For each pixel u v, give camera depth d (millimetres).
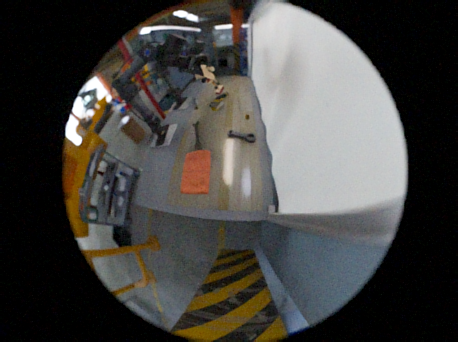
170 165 493
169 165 493
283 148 312
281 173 353
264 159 475
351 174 85
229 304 207
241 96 702
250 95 705
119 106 2351
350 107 65
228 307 188
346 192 91
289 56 149
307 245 230
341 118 88
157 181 461
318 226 102
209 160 480
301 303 109
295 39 92
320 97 112
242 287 339
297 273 220
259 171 450
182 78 1704
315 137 160
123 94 203
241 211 392
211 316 127
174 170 476
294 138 233
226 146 511
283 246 403
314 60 86
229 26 2602
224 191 425
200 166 466
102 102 2542
